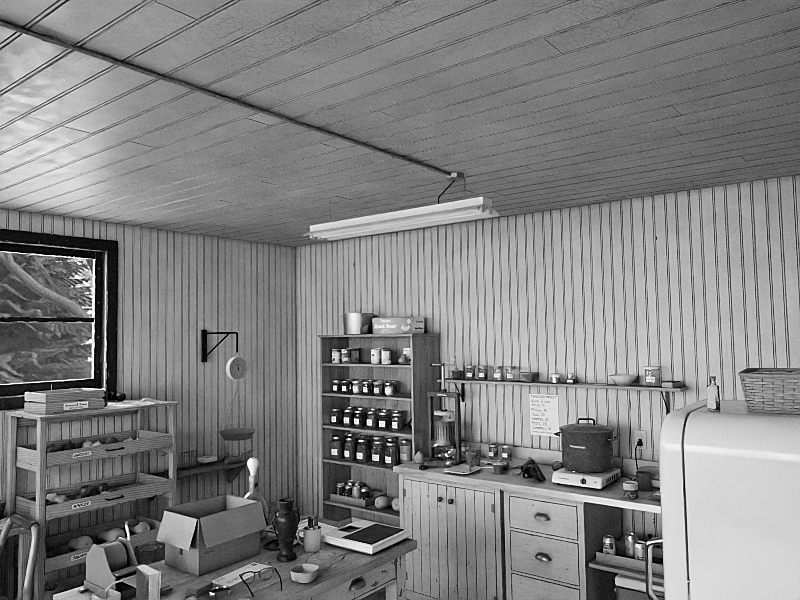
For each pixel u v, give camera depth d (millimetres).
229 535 2622
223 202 3902
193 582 2483
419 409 4616
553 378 4152
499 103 2291
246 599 2280
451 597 4013
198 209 4103
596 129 2605
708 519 2006
